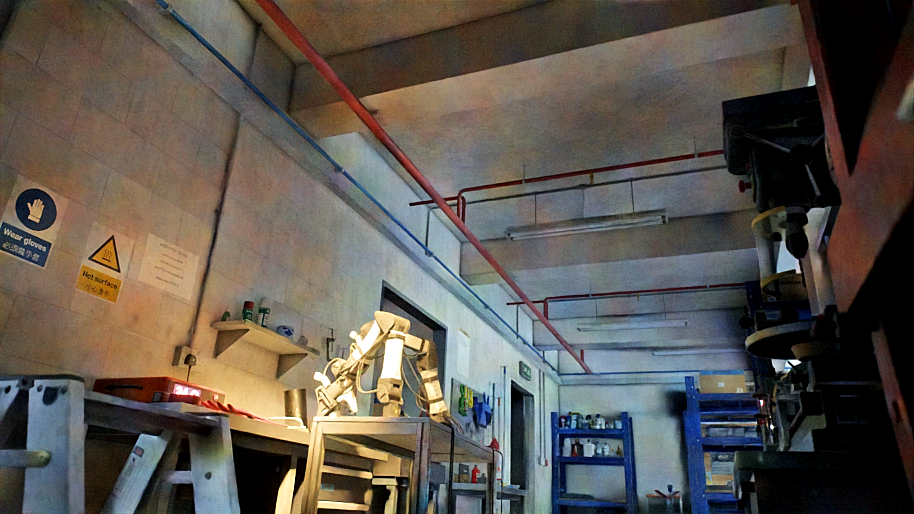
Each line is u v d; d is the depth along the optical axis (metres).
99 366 2.403
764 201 1.607
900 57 0.552
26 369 2.145
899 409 0.803
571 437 9.026
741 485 1.713
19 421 1.566
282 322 3.458
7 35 2.188
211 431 1.389
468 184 5.103
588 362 9.412
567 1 3.222
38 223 2.239
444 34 3.468
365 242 4.413
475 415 6.012
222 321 2.968
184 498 2.711
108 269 2.484
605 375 9.245
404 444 2.742
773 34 2.917
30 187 2.226
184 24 2.943
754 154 1.589
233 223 3.180
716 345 7.951
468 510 5.650
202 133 3.048
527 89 3.384
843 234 0.834
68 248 2.337
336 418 2.160
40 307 2.214
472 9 3.354
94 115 2.501
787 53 3.439
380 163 4.763
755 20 2.844
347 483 2.796
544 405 8.470
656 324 7.042
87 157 2.452
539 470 7.969
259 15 3.485
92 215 2.445
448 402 5.488
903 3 1.060
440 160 4.782
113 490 1.419
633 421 8.857
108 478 2.386
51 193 2.296
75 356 2.316
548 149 4.562
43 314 2.221
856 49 1.059
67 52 2.419
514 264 5.882
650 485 8.465
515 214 5.560
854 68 1.048
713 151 4.229
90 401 1.114
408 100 3.530
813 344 1.400
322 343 3.792
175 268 2.800
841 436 1.703
